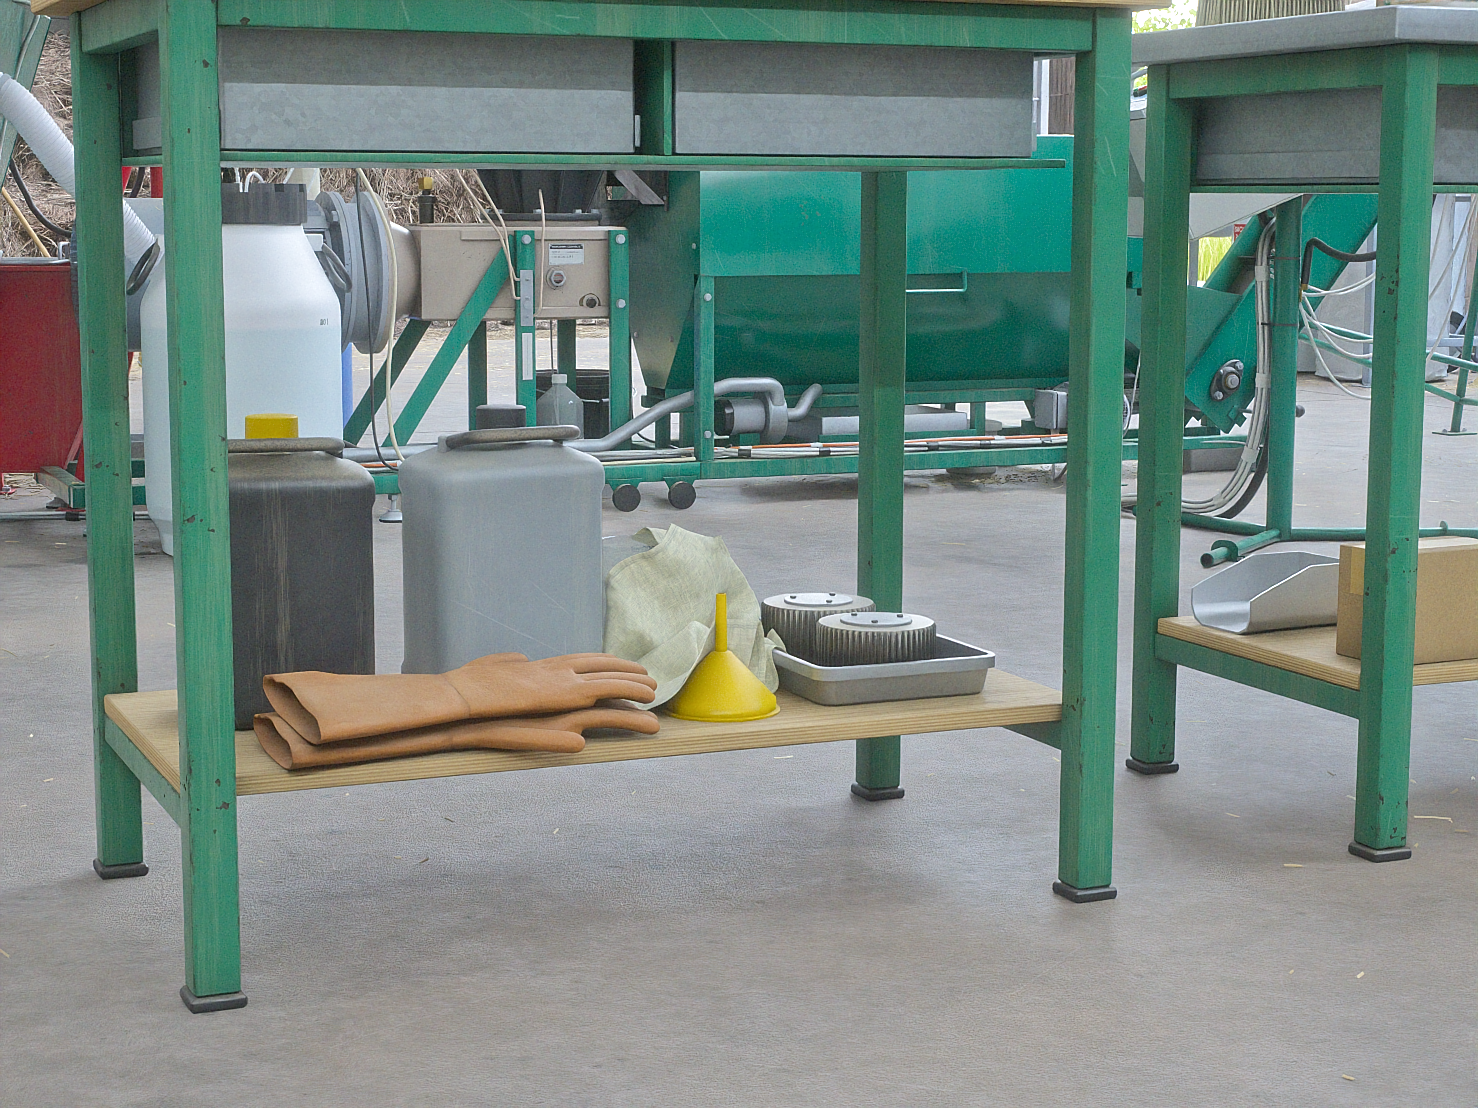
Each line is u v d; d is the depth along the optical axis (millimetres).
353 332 5358
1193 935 2316
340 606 2308
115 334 2434
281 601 2292
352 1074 1943
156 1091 1905
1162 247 2879
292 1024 2060
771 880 2499
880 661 2444
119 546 2461
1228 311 6220
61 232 5489
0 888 2464
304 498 2283
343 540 2301
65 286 5334
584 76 2202
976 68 2353
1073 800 2419
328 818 2745
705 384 5496
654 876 2513
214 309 2020
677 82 2237
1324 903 2422
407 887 2471
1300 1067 1964
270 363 4619
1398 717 2560
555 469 2406
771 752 3077
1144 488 2935
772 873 2525
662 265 5656
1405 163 2476
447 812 2773
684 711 2359
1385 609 2538
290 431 2321
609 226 5578
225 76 2079
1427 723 3257
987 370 5988
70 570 4565
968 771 2978
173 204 1998
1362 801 2588
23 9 4849
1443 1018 2083
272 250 4647
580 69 2200
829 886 2478
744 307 5577
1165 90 2855
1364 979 2186
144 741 2271
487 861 2568
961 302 5788
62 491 5107
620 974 2195
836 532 5110
